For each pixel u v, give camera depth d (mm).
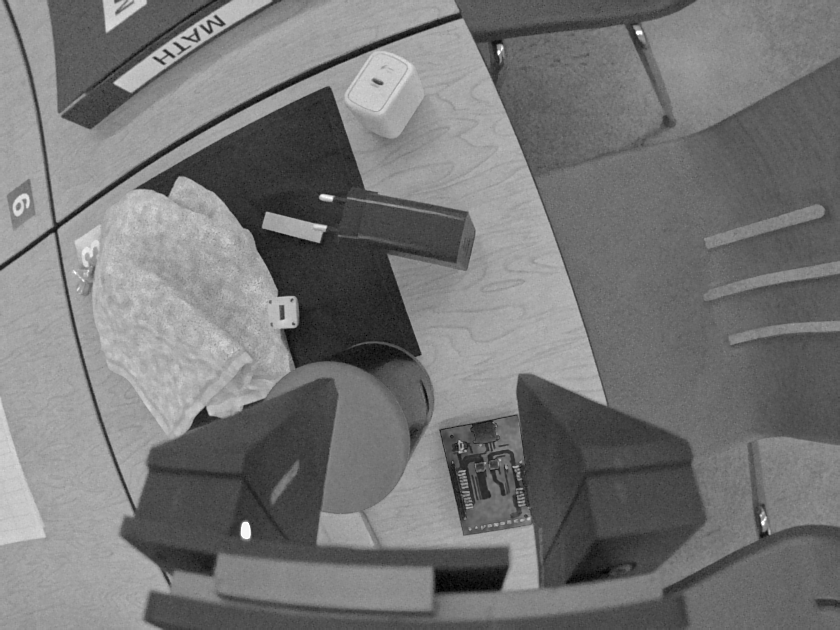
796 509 934
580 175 562
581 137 983
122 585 422
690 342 569
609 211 568
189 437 107
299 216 361
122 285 331
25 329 423
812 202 407
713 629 567
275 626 70
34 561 446
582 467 95
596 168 558
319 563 79
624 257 574
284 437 124
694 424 562
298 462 135
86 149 397
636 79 952
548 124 993
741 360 549
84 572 432
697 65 923
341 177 354
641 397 576
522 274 338
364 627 70
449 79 338
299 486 134
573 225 573
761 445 947
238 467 95
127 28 338
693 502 85
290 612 77
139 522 83
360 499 248
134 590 419
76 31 358
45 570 444
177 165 377
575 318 334
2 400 438
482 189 339
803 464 928
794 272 914
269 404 143
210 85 370
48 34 402
